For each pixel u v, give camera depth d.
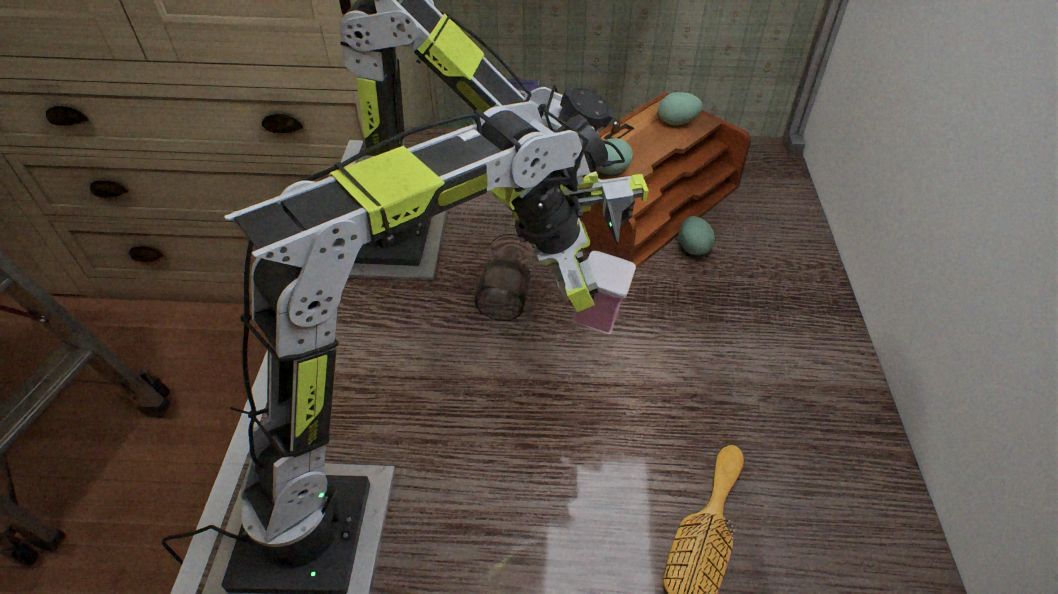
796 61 2.081
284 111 1.718
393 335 1.079
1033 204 0.724
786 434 0.962
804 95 1.345
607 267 0.867
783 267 1.186
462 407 0.989
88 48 1.611
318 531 0.787
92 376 2.055
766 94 2.166
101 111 1.745
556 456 0.936
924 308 0.927
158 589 1.638
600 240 1.166
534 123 0.729
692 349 1.063
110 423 1.946
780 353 1.059
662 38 2.047
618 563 0.838
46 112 1.743
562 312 1.113
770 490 0.904
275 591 0.797
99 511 1.769
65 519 1.755
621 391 1.009
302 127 1.737
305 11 1.527
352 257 0.589
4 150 1.840
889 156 1.039
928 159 0.930
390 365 1.039
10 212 2.005
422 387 1.012
